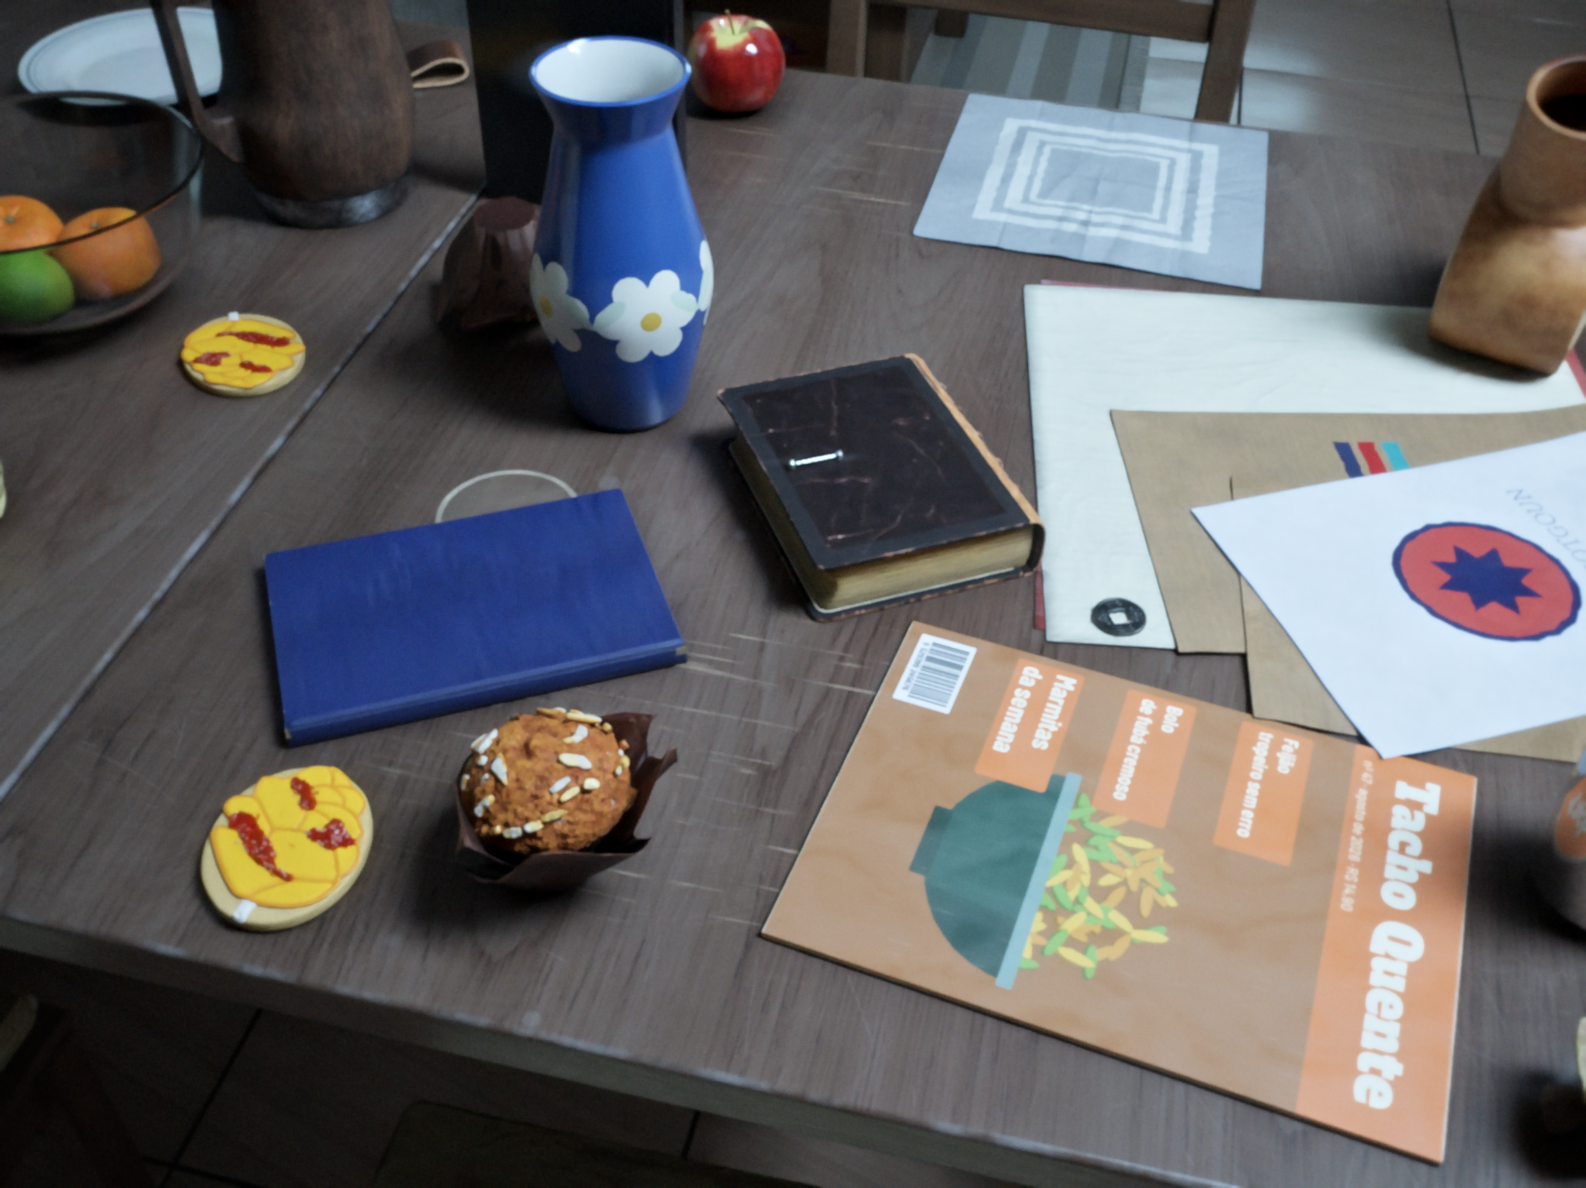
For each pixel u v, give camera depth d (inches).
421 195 43.93
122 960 25.90
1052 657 30.81
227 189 43.98
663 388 35.03
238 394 36.55
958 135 47.15
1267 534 33.43
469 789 25.20
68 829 27.16
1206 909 26.22
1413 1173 22.96
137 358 37.76
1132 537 33.44
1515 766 28.93
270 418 36.08
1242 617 31.58
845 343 38.84
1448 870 26.92
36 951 26.42
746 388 34.75
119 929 25.66
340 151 40.65
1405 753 28.90
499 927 25.86
